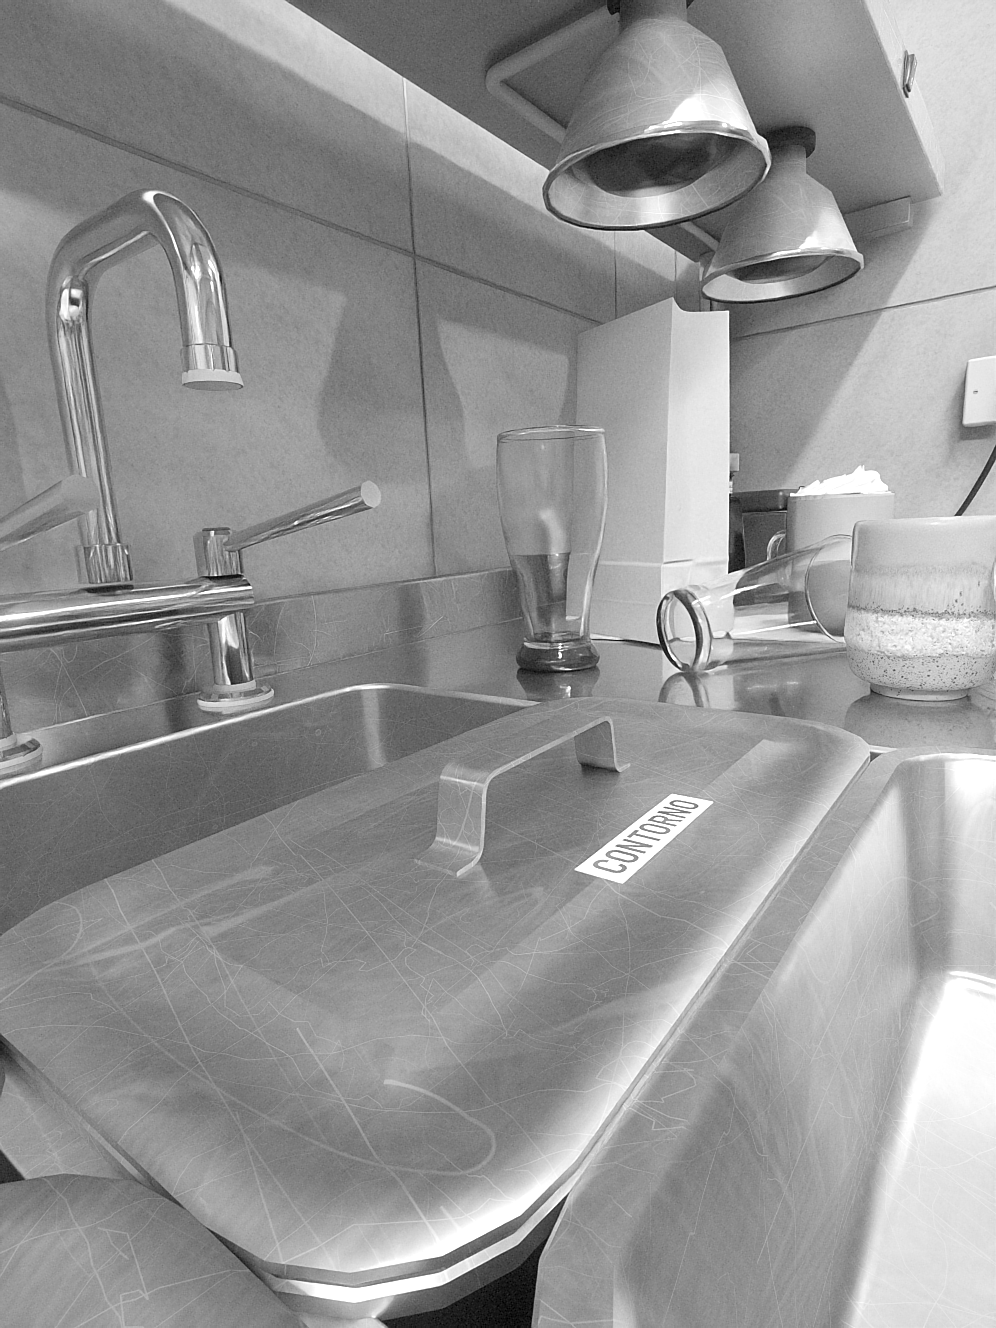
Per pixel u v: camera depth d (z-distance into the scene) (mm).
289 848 251
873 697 428
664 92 476
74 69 461
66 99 458
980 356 946
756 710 413
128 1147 130
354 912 202
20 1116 148
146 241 348
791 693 446
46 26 447
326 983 171
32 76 443
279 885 220
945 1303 195
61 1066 150
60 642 409
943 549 388
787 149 746
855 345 1026
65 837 380
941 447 987
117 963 189
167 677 513
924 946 318
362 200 647
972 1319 192
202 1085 143
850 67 643
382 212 666
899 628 403
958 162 927
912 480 1014
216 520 556
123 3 481
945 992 315
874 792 278
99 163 475
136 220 336
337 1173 122
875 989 247
